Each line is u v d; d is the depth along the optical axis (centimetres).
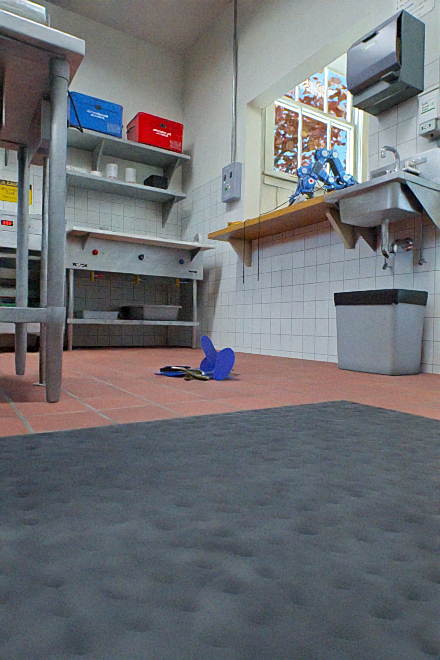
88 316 336.1
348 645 25.9
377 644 26.1
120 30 390.8
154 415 95.5
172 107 420.4
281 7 298.9
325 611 29.0
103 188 373.6
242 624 27.6
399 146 217.7
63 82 108.0
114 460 60.1
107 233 302.6
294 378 169.7
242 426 82.2
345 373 192.3
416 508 46.0
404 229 214.6
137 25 383.8
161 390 131.9
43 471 56.1
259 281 315.9
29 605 29.0
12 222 273.6
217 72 371.3
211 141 378.3
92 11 367.7
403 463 61.4
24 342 162.9
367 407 104.4
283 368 209.7
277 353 297.2
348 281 244.6
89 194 378.7
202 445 68.5
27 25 99.6
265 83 313.2
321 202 222.6
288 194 371.2
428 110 194.5
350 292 202.7
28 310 105.1
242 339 333.4
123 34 393.0
